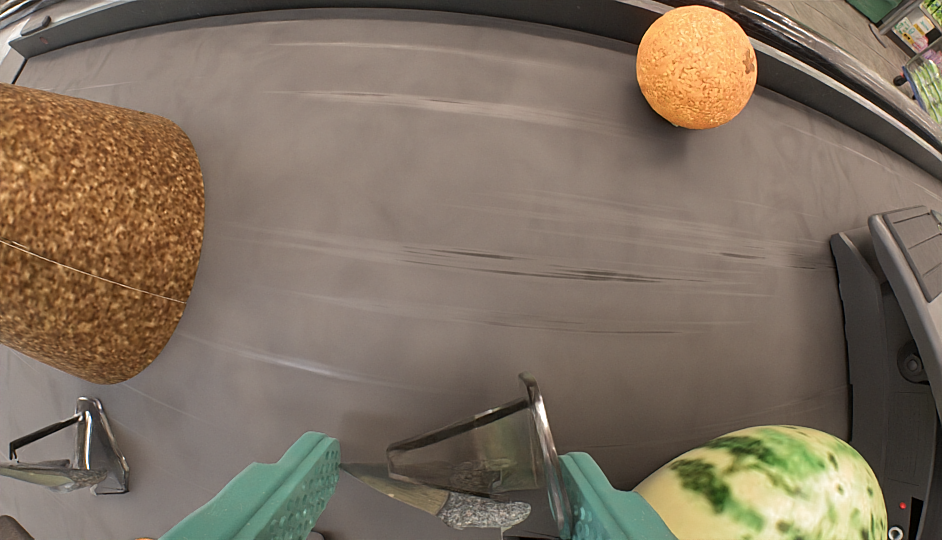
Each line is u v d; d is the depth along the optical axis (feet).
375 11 0.512
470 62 0.480
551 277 0.393
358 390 0.352
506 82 0.471
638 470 0.322
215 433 0.325
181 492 0.294
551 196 0.422
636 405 0.347
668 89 0.369
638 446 0.332
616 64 0.490
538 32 0.503
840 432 0.308
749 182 0.437
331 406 0.345
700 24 0.316
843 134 0.487
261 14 0.515
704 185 0.433
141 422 0.318
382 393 0.352
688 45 0.326
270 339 0.364
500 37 0.497
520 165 0.433
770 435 0.206
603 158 0.439
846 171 0.457
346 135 0.442
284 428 0.334
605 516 0.174
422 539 0.299
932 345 0.183
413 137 0.442
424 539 0.299
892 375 0.252
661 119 0.463
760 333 0.369
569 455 0.275
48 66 0.513
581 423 0.343
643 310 0.381
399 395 0.352
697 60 0.324
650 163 0.440
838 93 0.434
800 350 0.358
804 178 0.446
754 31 0.500
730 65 0.306
